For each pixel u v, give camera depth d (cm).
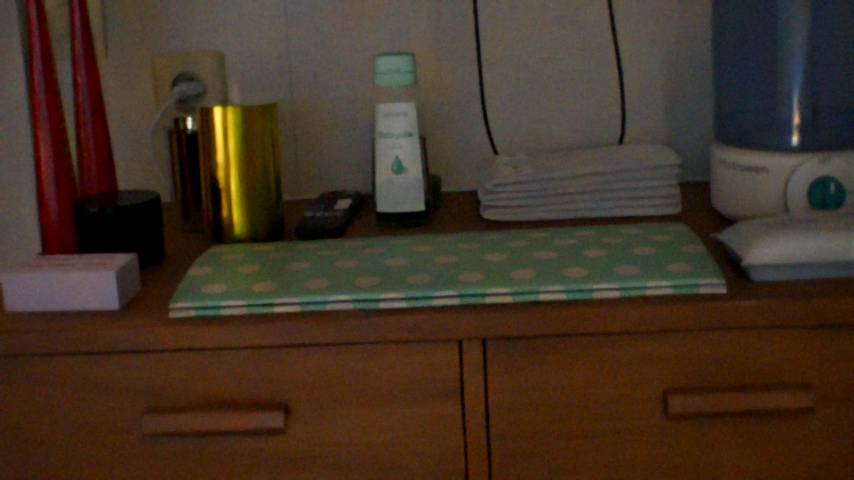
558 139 142.1
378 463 101.4
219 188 119.0
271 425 98.4
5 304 103.7
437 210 132.0
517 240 111.5
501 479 101.3
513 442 100.5
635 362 98.6
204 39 141.0
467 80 140.9
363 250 110.8
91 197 117.6
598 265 102.7
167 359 100.0
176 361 100.0
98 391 100.8
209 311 99.6
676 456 100.3
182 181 126.3
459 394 99.8
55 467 102.5
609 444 100.3
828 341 97.7
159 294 106.6
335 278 103.0
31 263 105.7
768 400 96.6
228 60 141.4
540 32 139.4
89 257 106.6
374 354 99.2
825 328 97.4
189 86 139.2
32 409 101.4
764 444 99.8
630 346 98.3
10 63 141.2
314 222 121.8
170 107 142.0
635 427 99.9
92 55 121.0
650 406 99.4
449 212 130.8
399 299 99.9
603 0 138.4
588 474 100.9
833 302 95.9
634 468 100.7
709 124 141.1
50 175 116.5
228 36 140.8
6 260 146.5
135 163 144.5
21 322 100.8
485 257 106.2
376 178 123.4
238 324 98.1
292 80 141.7
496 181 123.3
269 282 103.0
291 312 99.6
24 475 102.8
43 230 117.9
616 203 123.9
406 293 99.2
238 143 117.8
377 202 124.0
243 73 141.7
